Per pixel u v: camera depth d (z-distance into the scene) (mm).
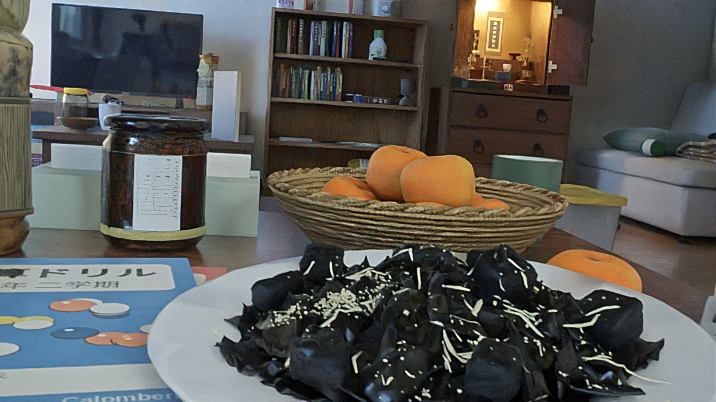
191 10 3691
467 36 3510
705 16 4087
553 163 719
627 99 4093
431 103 3867
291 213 556
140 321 371
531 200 639
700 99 3889
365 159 3759
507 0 3869
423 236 494
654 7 4036
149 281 449
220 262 554
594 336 317
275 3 3745
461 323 292
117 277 453
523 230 512
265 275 418
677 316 353
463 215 483
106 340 340
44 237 598
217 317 353
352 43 3803
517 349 269
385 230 493
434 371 277
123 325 363
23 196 535
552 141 3628
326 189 614
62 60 3428
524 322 303
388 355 275
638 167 3349
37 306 383
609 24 4014
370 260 456
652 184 3246
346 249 535
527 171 716
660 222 3173
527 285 327
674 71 4109
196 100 3437
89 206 638
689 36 4091
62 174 631
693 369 293
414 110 3744
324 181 682
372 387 266
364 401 257
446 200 549
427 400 255
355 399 263
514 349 268
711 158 3184
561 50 3593
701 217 3038
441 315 298
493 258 328
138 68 3483
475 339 290
